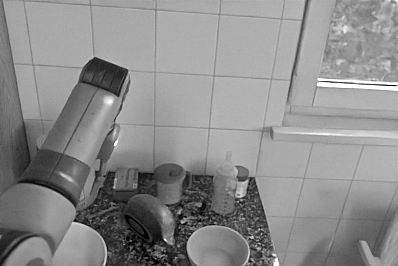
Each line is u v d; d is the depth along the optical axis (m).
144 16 0.836
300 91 1.007
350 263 1.243
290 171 1.055
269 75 0.915
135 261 0.747
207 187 0.992
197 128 0.977
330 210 1.129
